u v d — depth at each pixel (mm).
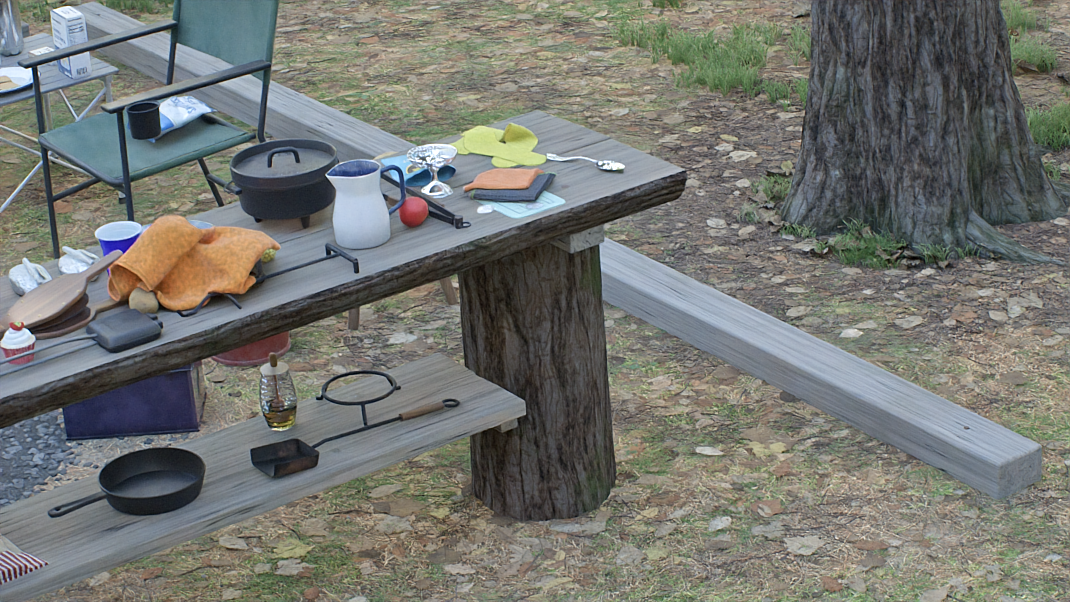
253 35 7010
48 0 9802
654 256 7068
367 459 5360
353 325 6756
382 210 5215
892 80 6893
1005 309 6587
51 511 5136
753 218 7240
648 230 7242
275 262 5190
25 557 5044
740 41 8555
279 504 5260
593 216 5392
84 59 7515
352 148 7770
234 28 7105
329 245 5160
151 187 7842
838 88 7011
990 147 7028
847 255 6982
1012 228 7073
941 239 6908
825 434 6026
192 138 7046
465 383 5659
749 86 8261
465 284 5619
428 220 5337
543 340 5576
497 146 5694
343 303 5090
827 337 6515
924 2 6798
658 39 8784
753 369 6338
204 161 7506
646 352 6511
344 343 6691
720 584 5431
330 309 5077
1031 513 5604
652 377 6381
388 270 5120
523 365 5604
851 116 7018
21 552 5075
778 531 5618
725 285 6854
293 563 5641
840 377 6099
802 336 6324
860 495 5740
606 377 5778
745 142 7826
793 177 7171
